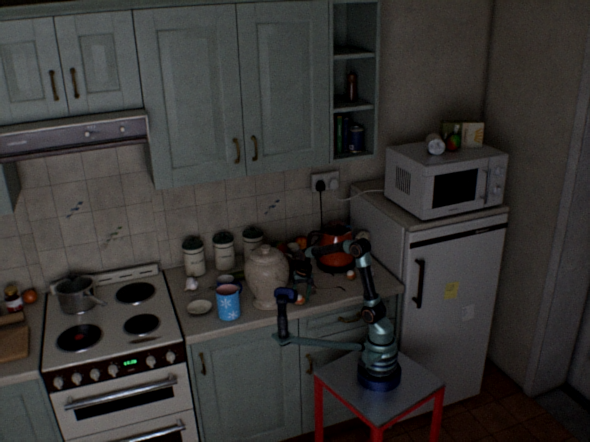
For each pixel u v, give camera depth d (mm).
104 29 1849
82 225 2392
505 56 2727
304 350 2399
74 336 2123
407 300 2461
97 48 1866
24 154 1775
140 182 2417
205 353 2211
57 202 2312
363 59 2384
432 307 2537
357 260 1954
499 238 2527
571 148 2414
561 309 2764
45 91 1854
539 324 2814
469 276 2550
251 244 2595
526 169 2736
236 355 2274
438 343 2652
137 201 2445
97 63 1885
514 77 2695
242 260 2685
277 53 2114
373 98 2363
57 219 2340
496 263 2585
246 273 2217
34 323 2208
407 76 2716
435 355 2679
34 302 2361
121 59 1909
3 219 2251
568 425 2774
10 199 1961
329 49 2185
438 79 2789
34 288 2418
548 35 2431
